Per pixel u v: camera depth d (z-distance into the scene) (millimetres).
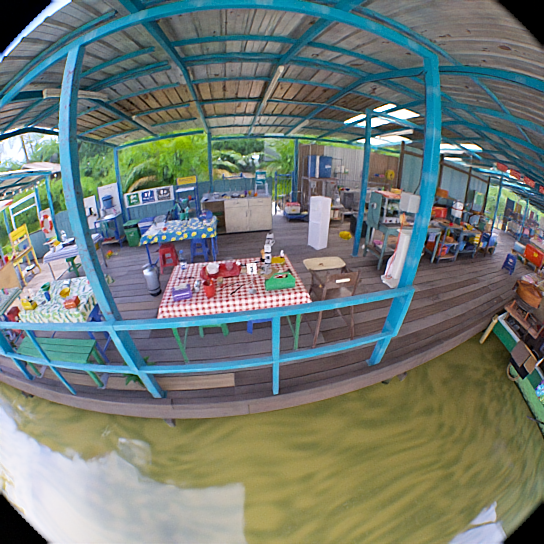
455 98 1452
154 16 381
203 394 1698
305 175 6109
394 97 2320
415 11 342
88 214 4252
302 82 2245
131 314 2571
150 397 1588
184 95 2416
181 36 890
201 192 4967
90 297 1659
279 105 3317
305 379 1872
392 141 5404
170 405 1516
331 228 5595
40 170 3027
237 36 1050
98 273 973
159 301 2854
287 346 2236
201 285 1877
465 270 3706
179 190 4541
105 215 4502
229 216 4862
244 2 441
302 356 1479
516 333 1850
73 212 759
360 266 3783
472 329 2199
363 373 1835
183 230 3209
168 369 1320
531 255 3803
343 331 2409
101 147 13028
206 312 1698
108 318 1091
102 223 4102
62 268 3737
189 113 3314
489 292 2941
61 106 462
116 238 4578
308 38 945
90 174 11832
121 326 1064
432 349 2011
